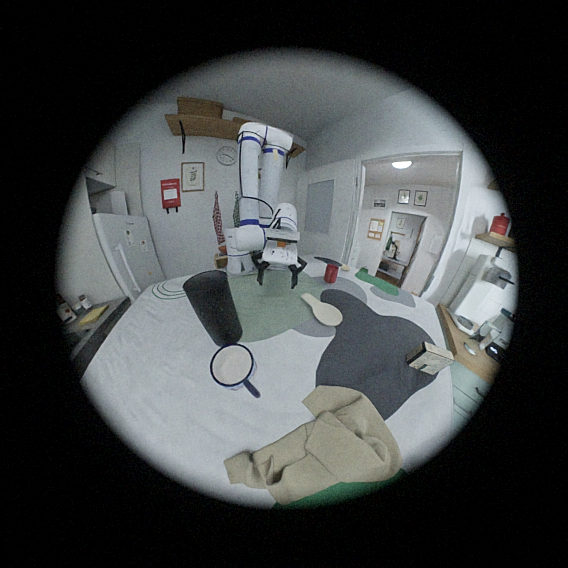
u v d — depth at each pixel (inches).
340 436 2.73
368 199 81.62
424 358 5.17
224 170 30.68
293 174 46.47
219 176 30.98
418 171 28.53
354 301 18.33
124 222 10.84
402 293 20.83
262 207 21.22
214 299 7.11
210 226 38.79
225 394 5.63
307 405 5.44
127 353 4.55
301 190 47.37
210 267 46.01
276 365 8.70
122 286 11.39
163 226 27.06
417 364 5.68
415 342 8.74
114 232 8.42
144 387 3.22
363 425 3.13
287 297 19.04
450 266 12.68
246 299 17.78
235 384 5.31
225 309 8.22
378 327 12.40
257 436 3.31
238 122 16.88
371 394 5.37
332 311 15.23
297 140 36.38
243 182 13.04
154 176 16.67
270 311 15.65
